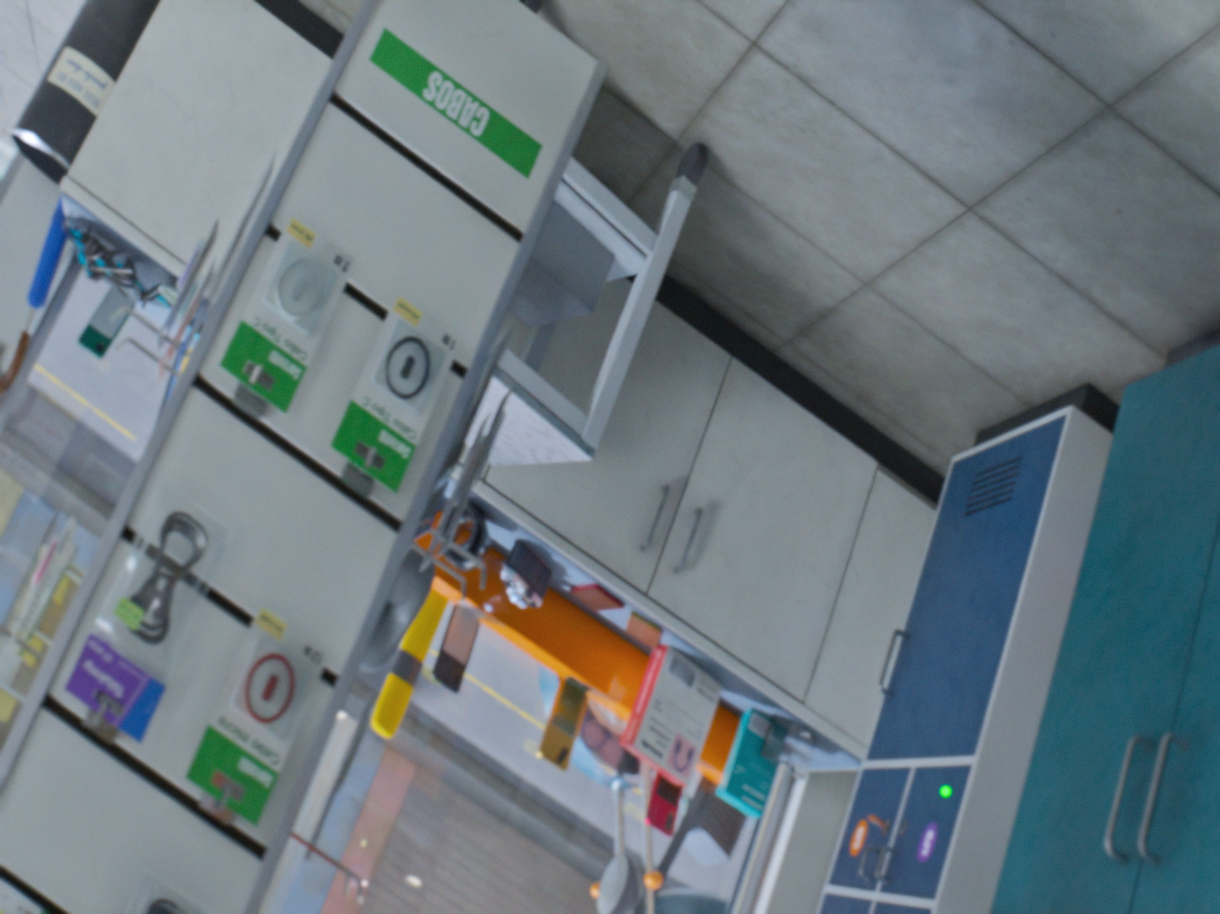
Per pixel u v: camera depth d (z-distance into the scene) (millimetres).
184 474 1440
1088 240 2560
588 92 1691
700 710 3351
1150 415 2528
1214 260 2427
